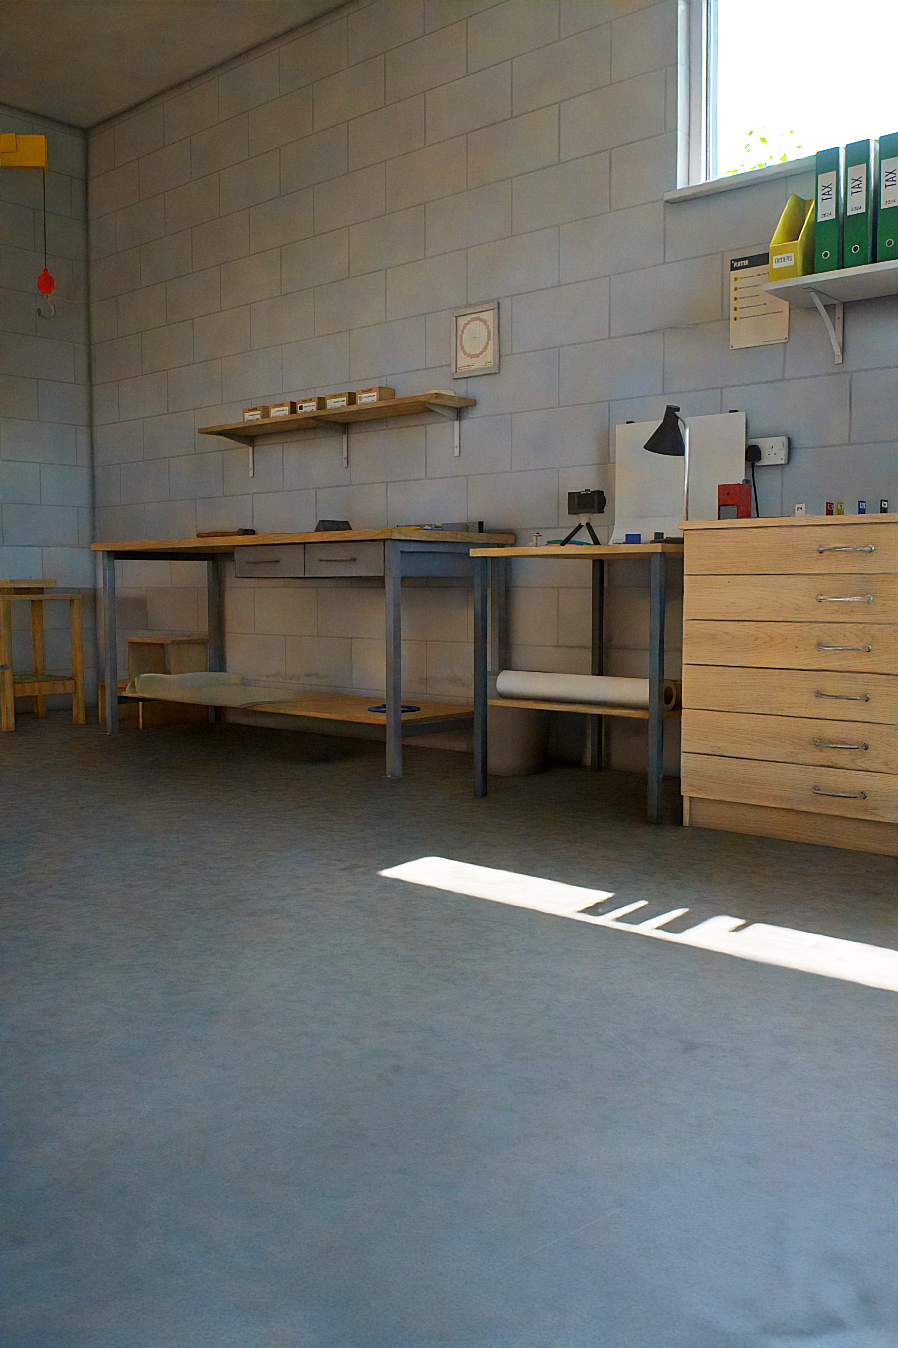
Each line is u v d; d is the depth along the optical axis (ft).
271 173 17.436
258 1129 4.769
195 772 13.939
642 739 13.742
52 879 8.854
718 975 6.645
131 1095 5.086
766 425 12.444
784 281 11.172
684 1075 5.285
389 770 13.519
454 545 14.078
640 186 13.265
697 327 12.909
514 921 7.740
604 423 13.806
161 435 19.697
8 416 19.885
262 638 18.260
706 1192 4.253
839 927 7.557
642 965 6.830
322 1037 5.752
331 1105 4.993
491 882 8.759
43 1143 4.636
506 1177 4.375
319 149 16.716
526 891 8.498
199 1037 5.750
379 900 8.266
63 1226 4.026
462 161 14.975
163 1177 4.373
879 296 11.525
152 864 9.337
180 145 18.868
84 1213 4.113
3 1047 5.610
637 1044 5.650
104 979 6.598
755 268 12.392
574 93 13.770
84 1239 3.945
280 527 17.806
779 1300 3.592
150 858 9.543
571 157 13.861
